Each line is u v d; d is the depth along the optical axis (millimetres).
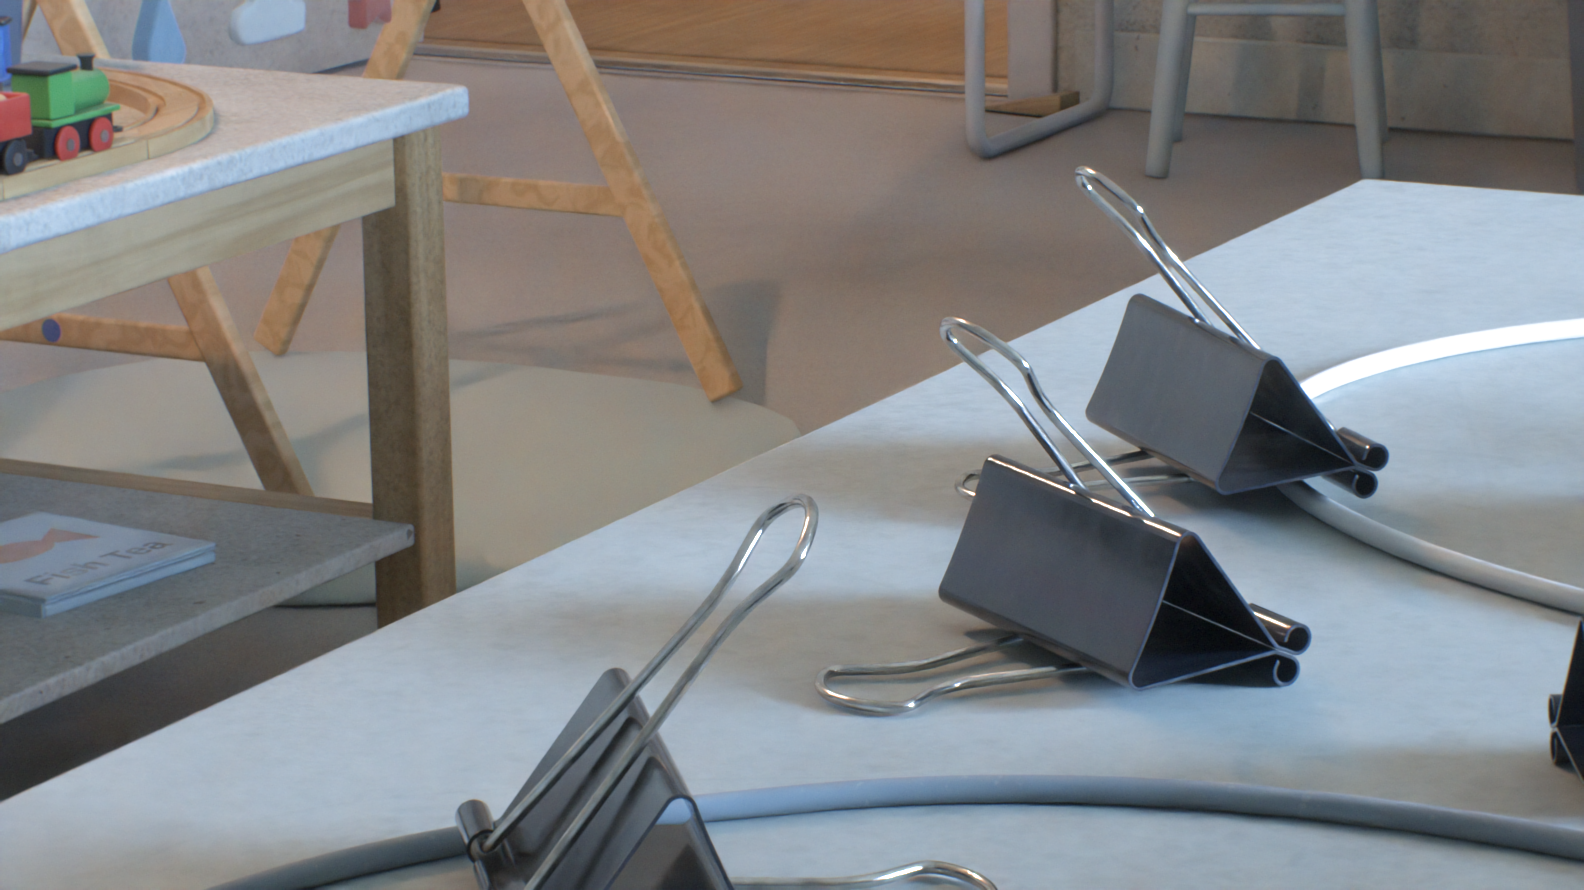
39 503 3251
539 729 627
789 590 693
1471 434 781
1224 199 4975
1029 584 654
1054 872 567
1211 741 618
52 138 2821
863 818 589
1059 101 5459
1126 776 604
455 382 4121
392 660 660
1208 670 634
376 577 3207
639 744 536
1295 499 735
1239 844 577
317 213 3052
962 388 819
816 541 720
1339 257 925
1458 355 839
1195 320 743
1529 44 5291
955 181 5099
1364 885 561
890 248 4746
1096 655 636
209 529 3175
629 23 6250
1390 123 5375
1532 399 805
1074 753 614
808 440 784
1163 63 5072
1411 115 5361
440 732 627
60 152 2821
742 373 4204
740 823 587
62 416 4017
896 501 743
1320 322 867
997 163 5201
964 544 670
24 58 3289
